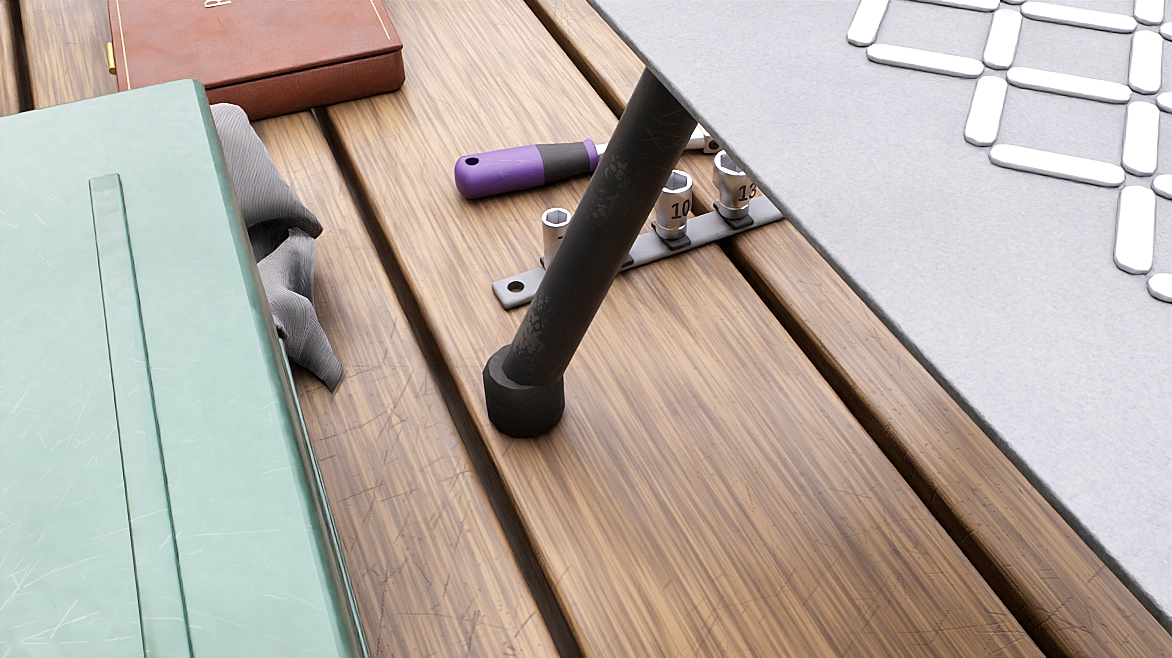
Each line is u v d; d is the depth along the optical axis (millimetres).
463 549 364
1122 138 214
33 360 224
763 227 476
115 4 571
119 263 242
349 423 403
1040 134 216
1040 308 182
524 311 442
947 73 231
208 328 229
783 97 227
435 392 414
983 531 365
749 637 339
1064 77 227
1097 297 184
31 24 611
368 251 470
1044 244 193
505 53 579
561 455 391
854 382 413
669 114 313
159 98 290
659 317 438
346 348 430
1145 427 164
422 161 514
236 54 534
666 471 385
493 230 478
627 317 439
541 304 364
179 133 279
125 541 193
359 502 378
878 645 336
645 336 431
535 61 573
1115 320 180
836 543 362
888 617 343
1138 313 181
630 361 422
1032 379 171
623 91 551
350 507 377
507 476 385
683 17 250
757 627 342
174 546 190
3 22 614
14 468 204
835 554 359
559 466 387
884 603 346
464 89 556
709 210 487
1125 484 157
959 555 358
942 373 173
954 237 195
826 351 425
